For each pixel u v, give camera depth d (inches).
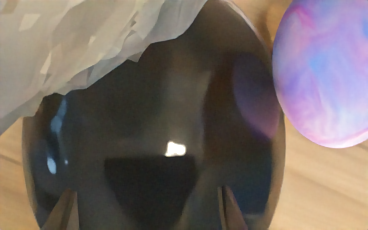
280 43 7.25
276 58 7.32
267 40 8.16
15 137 8.56
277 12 8.05
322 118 7.01
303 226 8.92
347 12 6.86
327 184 8.73
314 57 6.87
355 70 6.77
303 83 6.97
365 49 6.78
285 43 7.16
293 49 7.04
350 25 6.81
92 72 2.31
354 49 6.77
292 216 8.87
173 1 2.24
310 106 7.01
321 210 8.85
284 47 7.16
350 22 6.82
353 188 8.75
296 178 8.71
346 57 6.77
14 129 8.52
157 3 2.09
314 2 7.04
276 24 8.09
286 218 8.88
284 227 8.92
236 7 7.96
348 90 6.81
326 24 6.87
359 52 6.77
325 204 8.82
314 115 7.03
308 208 8.84
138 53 2.29
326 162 8.64
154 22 2.17
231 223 5.84
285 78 7.16
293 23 7.12
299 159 8.63
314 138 7.30
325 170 8.67
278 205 8.83
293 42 7.05
